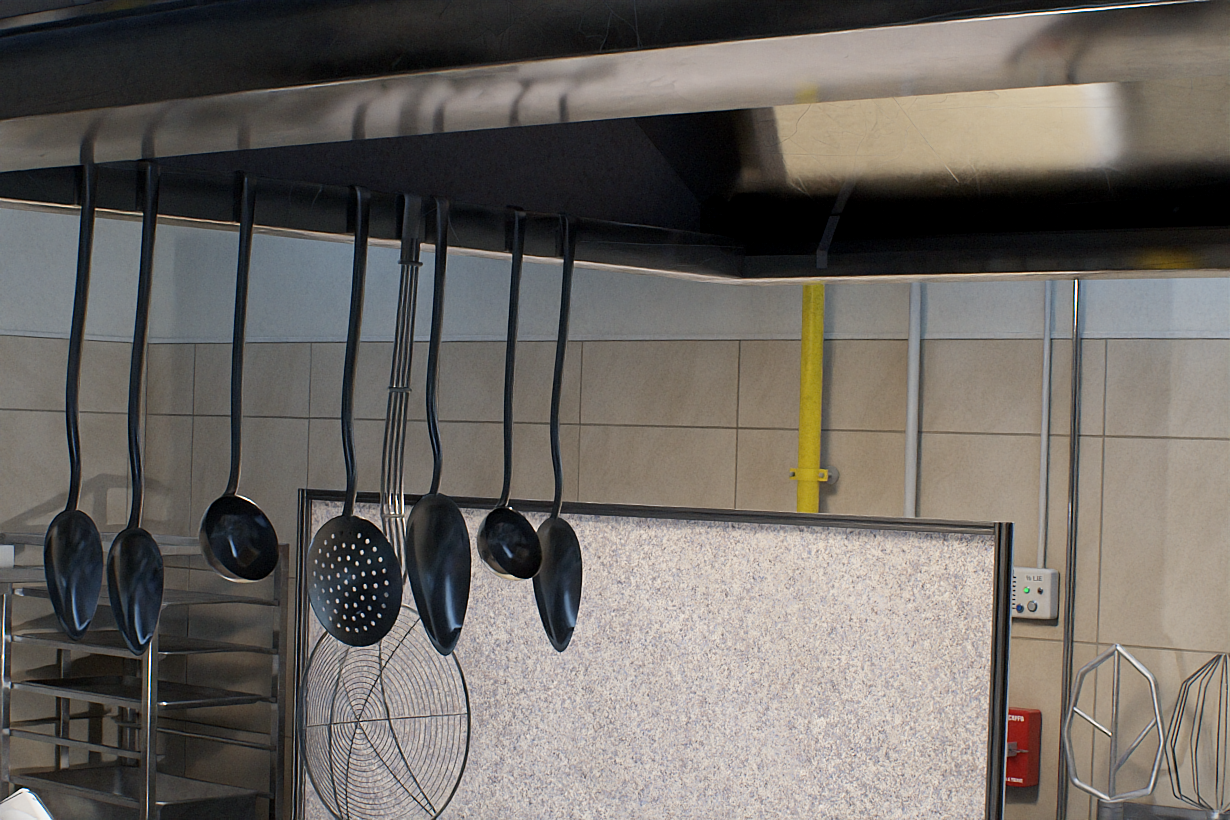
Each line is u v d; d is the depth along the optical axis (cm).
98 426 603.0
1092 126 221.9
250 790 567.1
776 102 122.4
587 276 523.5
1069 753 428.6
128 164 195.1
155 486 610.9
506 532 231.5
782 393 489.2
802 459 473.9
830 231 249.9
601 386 519.1
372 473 561.9
